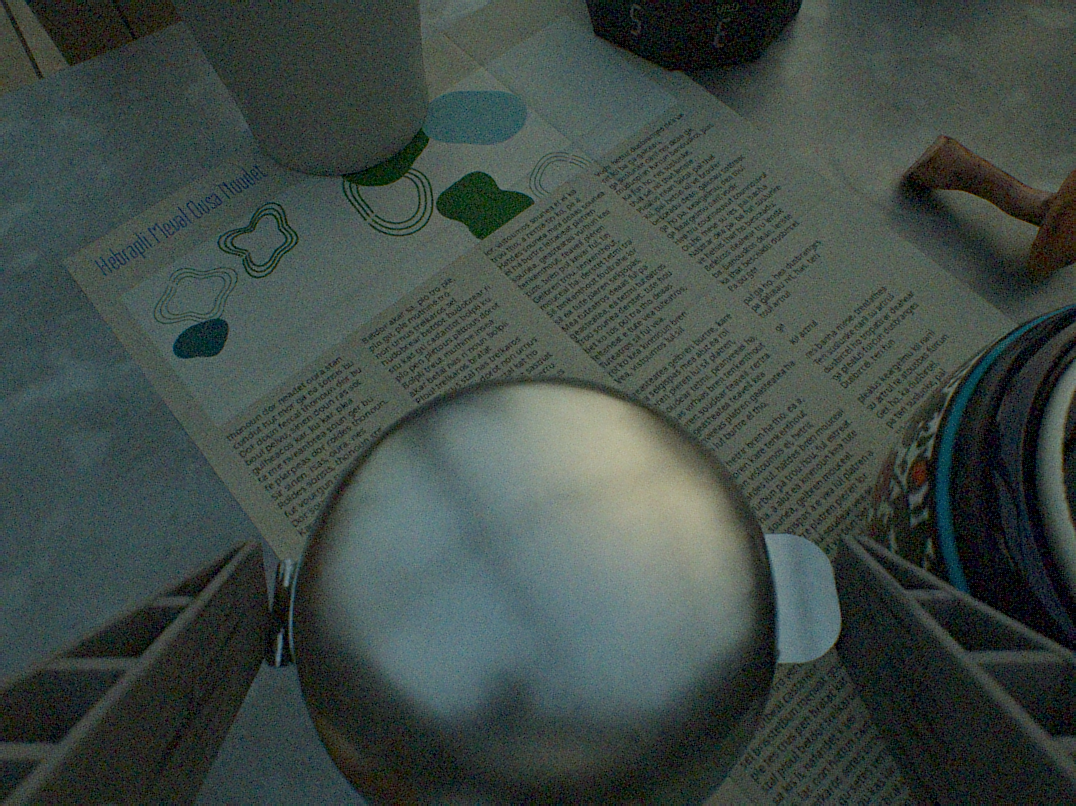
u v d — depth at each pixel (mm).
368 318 245
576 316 244
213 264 255
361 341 242
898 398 230
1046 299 244
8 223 265
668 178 266
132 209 266
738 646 105
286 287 250
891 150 270
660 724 100
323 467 224
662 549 107
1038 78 283
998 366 160
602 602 103
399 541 109
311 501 220
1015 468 141
